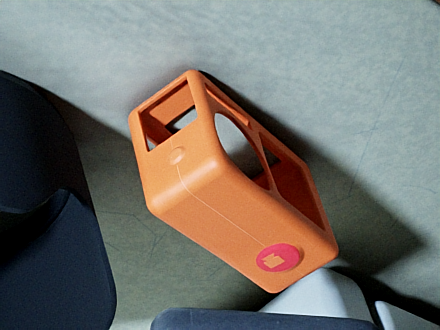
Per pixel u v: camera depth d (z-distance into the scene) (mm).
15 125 317
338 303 421
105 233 408
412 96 381
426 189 423
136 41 339
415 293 479
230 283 447
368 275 461
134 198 395
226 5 334
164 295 445
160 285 439
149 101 353
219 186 326
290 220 347
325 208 421
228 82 360
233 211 337
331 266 451
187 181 325
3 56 334
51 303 368
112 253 418
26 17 324
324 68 363
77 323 354
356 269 456
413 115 389
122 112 361
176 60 348
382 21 351
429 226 442
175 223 336
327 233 367
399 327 438
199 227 340
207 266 435
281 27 345
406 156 406
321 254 363
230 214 338
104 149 373
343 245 441
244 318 104
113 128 366
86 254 356
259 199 335
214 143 325
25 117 324
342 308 420
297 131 384
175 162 331
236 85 361
